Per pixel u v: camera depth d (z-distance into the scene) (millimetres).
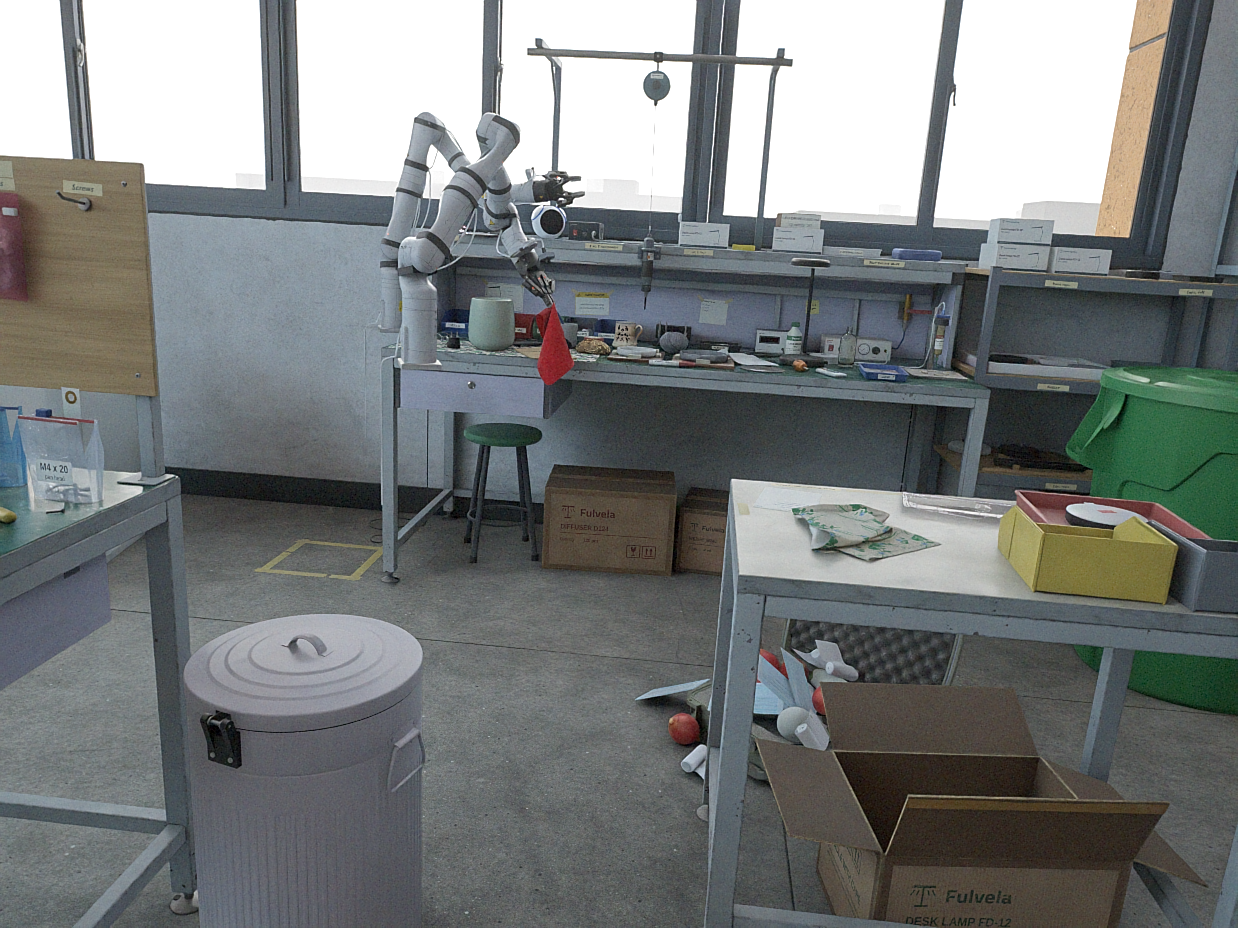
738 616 1284
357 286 3648
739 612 1282
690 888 1713
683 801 1977
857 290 3413
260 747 1154
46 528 1172
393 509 3028
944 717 1783
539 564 3338
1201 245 3312
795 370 2928
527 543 3555
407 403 2944
